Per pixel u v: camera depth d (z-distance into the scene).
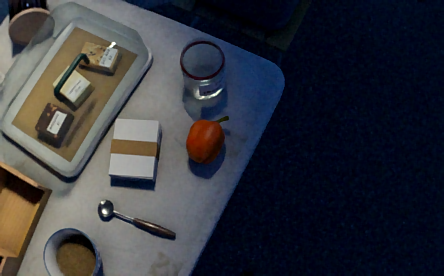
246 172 1.558
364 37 1.722
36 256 0.757
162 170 0.807
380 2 1.779
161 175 0.804
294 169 1.560
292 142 1.590
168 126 0.832
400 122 1.611
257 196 1.533
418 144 1.584
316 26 1.736
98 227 0.776
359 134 1.598
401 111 1.625
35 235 0.769
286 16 1.185
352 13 1.758
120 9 0.914
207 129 0.753
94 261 0.724
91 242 0.695
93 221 0.779
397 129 1.603
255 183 1.547
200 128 0.760
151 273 0.751
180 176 0.804
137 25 0.900
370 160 1.568
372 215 1.507
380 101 1.637
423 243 1.471
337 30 1.731
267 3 1.121
